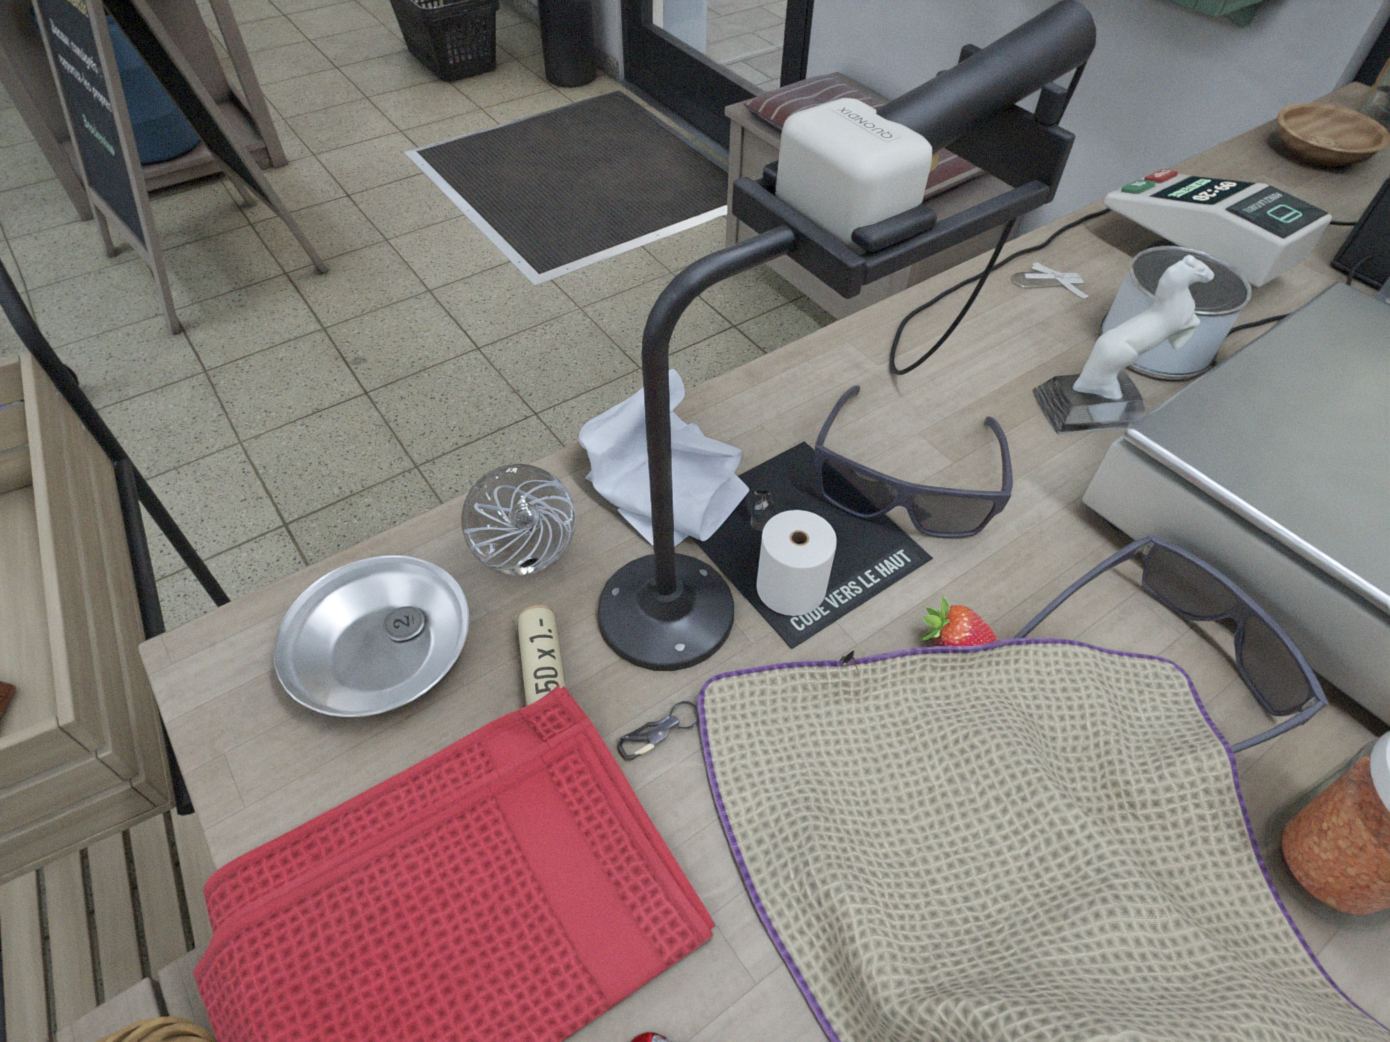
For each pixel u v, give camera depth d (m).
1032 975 0.403
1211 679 0.582
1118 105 1.728
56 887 1.249
